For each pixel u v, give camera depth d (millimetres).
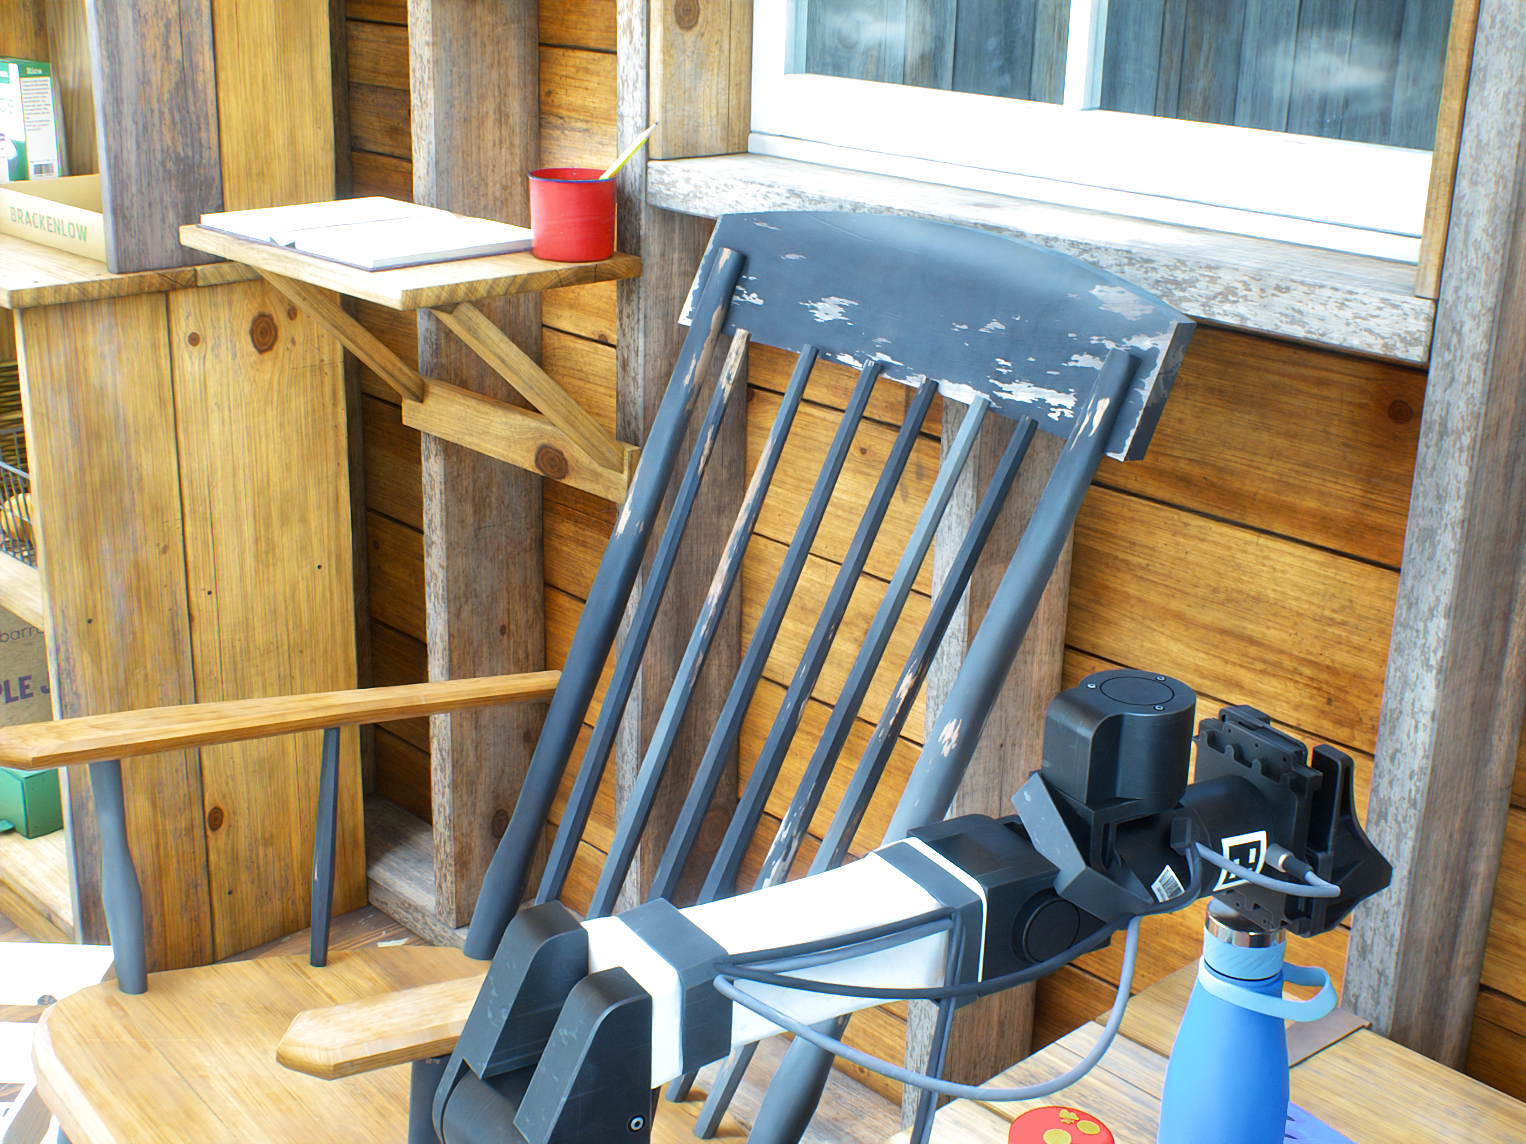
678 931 850
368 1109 1469
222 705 1611
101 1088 1430
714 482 2110
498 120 2232
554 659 2481
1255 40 3573
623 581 1760
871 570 2031
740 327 1762
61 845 2570
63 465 2185
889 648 2036
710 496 2111
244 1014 1578
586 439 1973
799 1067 1456
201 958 2482
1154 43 3369
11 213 2361
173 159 2183
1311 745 1685
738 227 1784
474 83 2197
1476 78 1303
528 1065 857
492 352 1865
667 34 1882
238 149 2234
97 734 1517
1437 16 3993
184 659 2355
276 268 1919
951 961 872
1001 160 1758
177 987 1602
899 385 1948
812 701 2144
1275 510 1662
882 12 2898
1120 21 3289
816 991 834
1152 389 1408
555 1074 804
